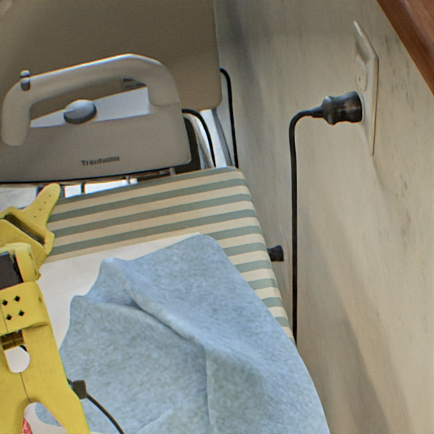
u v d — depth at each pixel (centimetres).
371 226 90.7
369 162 85.7
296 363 88.4
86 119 101.9
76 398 53.5
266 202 171.2
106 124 102.2
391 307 89.6
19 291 53.2
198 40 128.9
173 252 96.7
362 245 96.7
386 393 100.3
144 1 120.9
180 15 124.4
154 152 104.6
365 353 107.3
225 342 85.6
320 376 147.9
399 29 63.0
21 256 54.0
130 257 96.7
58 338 90.3
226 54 187.7
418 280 77.8
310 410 85.2
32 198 231.2
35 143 102.4
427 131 66.1
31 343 53.5
